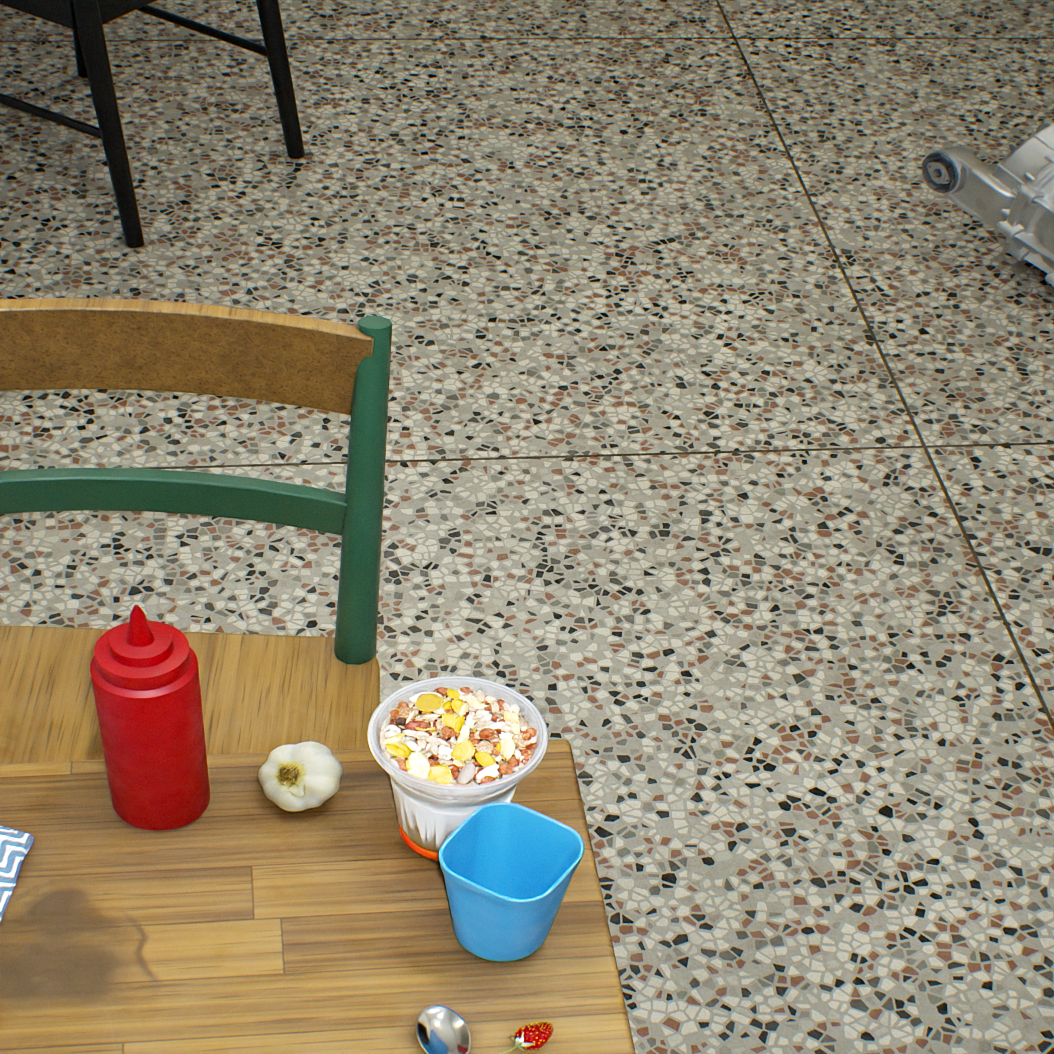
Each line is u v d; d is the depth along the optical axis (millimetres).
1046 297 2873
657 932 1968
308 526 1566
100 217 2899
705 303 2813
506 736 1083
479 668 2235
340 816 1171
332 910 1118
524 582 2347
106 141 2709
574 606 2321
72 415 2542
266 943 1098
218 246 2857
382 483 1523
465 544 2393
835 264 2909
